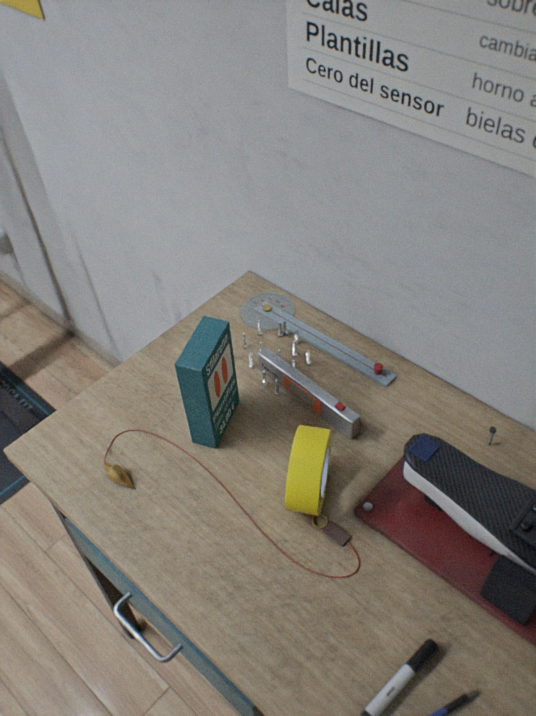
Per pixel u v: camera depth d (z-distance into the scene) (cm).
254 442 111.9
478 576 92.8
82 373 241.2
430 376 120.0
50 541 196.0
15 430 224.5
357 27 89.2
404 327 119.1
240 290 138.4
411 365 122.0
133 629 100.6
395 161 98.6
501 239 93.6
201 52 114.0
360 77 93.6
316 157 109.5
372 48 89.5
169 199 149.5
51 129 169.6
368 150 101.0
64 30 139.1
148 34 121.0
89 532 102.0
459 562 94.4
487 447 109.0
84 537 105.8
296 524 101.2
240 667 87.5
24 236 230.9
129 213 166.8
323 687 85.3
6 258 260.2
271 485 106.1
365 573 95.4
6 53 162.6
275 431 113.3
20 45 155.6
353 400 117.1
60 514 127.7
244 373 122.6
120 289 199.2
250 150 120.1
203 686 166.7
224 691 95.9
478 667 86.0
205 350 99.4
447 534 97.4
